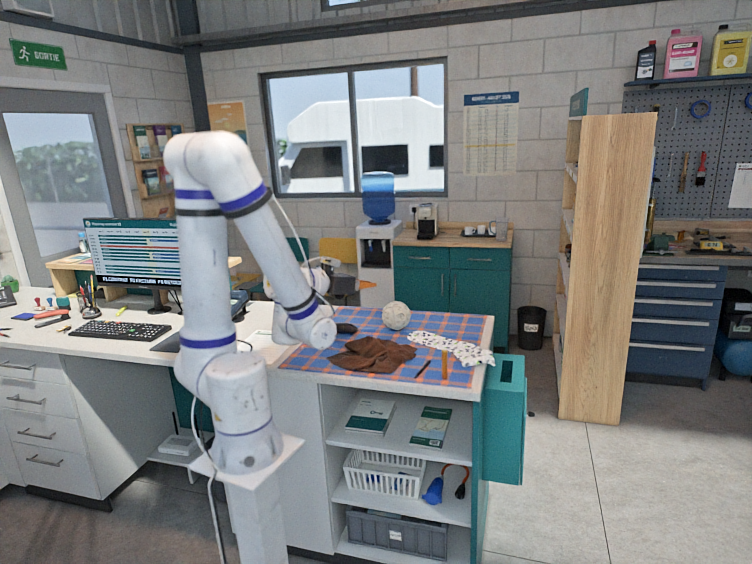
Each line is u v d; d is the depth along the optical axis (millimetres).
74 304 2523
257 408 1284
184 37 4037
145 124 3833
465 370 1639
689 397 3074
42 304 2549
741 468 2442
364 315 2169
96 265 2299
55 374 2106
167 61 4053
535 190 3713
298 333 1473
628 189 2434
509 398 1646
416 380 1591
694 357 3076
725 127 3225
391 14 3518
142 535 2218
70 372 2119
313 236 4386
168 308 2371
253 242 1281
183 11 4089
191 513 2333
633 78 3308
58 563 2092
